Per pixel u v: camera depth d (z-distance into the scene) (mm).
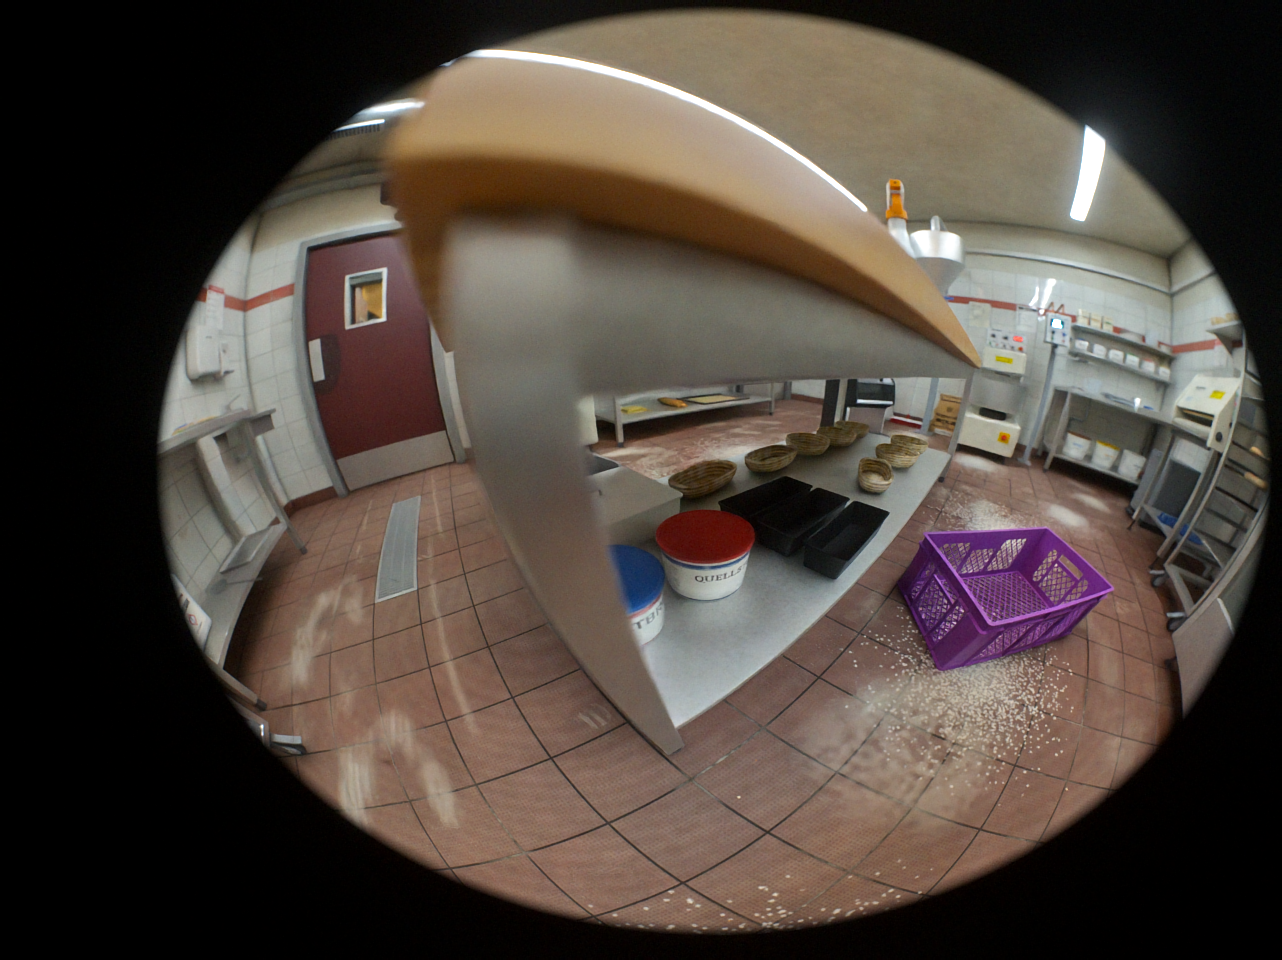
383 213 715
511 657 601
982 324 2272
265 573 468
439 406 1691
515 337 77
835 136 1002
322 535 872
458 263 54
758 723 487
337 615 513
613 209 69
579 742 409
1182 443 709
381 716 286
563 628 129
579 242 81
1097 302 1212
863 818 217
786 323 170
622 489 882
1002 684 447
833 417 2394
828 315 197
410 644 538
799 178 81
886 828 177
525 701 484
